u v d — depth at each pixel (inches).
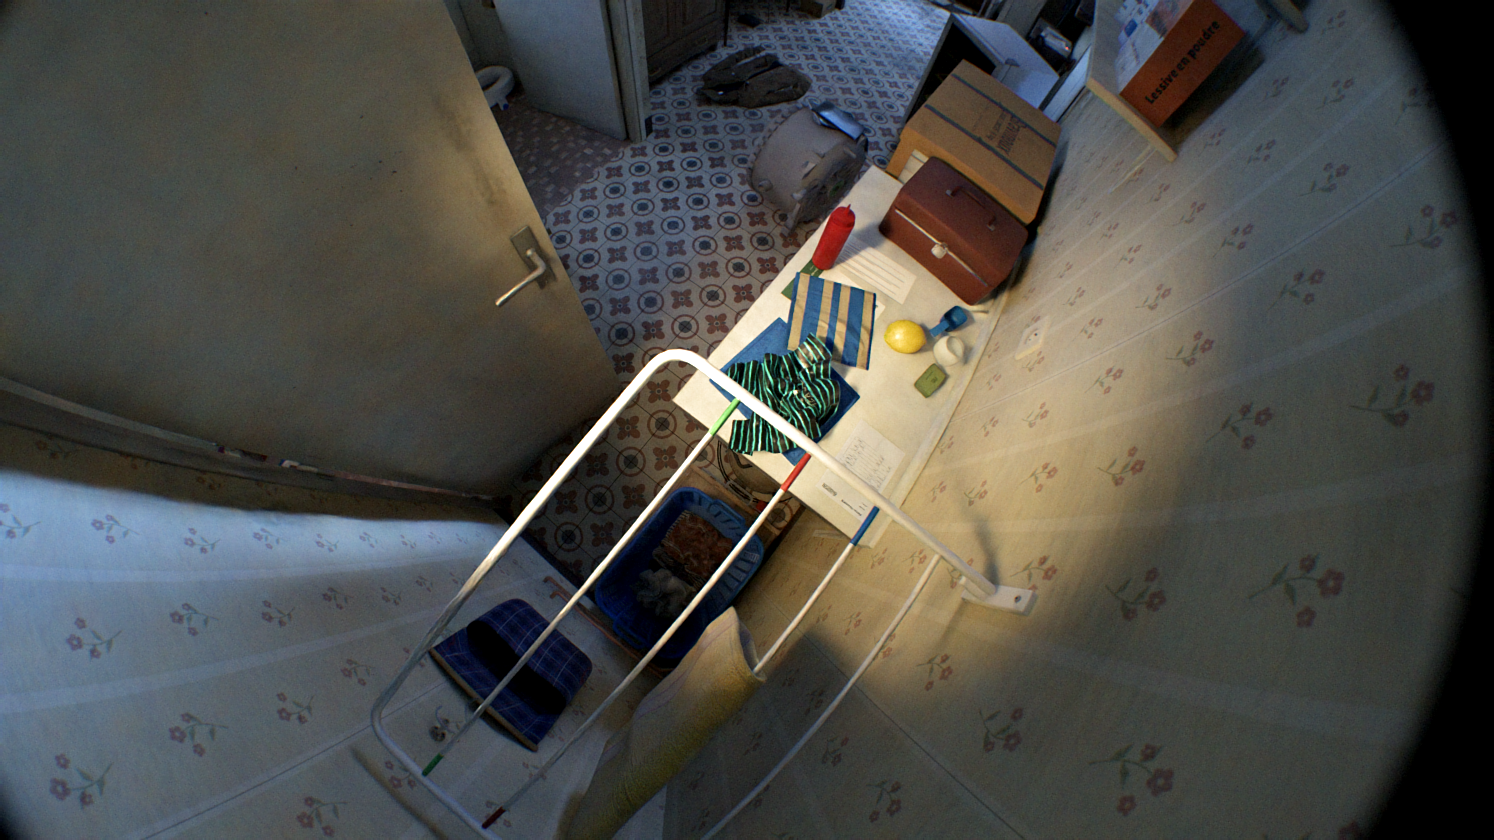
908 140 37.87
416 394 33.42
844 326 36.48
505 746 20.19
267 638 13.19
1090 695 7.38
